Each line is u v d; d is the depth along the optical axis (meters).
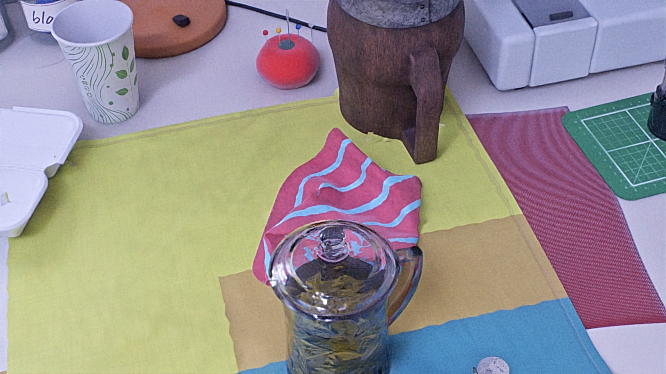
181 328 0.771
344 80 0.896
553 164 0.897
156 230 0.851
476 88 0.985
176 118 0.966
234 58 1.036
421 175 0.891
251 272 0.812
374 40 0.824
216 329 0.770
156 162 0.917
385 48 0.825
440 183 0.883
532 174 0.888
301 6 1.105
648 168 0.886
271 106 0.973
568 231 0.835
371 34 0.822
